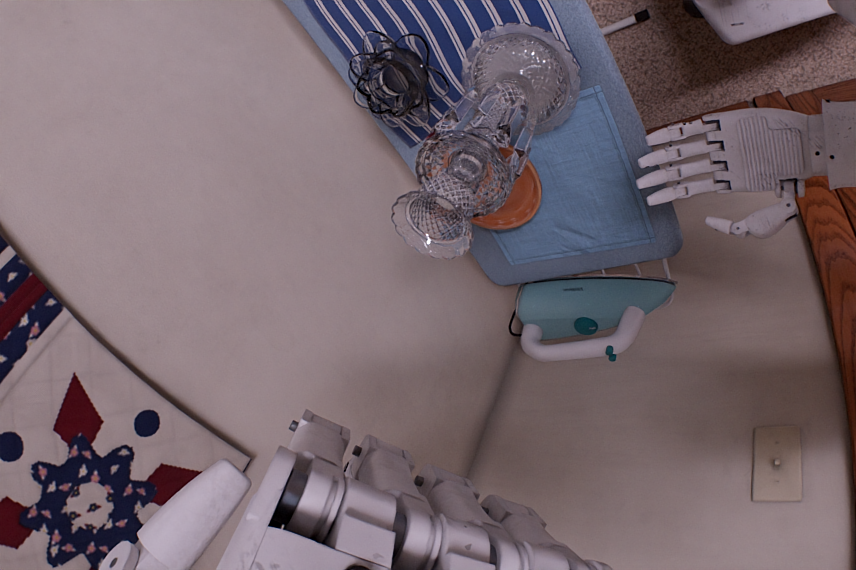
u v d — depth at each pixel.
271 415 0.520
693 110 1.172
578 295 0.706
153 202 0.446
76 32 0.378
